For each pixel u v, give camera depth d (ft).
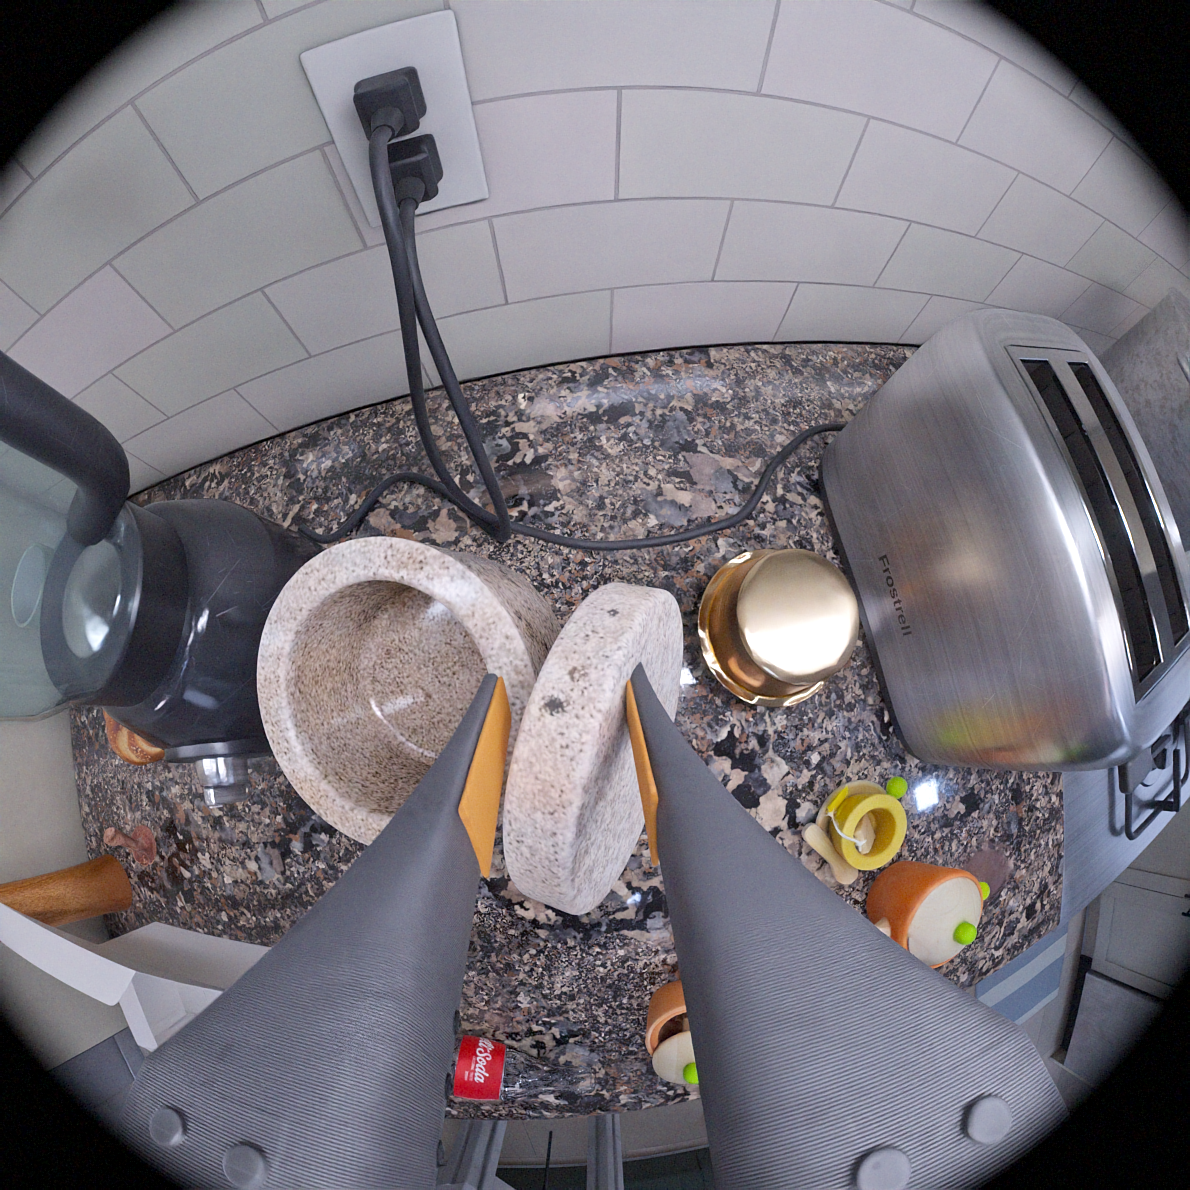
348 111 0.424
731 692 0.916
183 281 0.607
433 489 1.122
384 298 0.859
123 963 0.432
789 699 0.909
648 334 1.150
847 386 1.186
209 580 0.602
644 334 1.148
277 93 0.353
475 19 0.333
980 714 0.654
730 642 0.852
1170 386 0.562
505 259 0.836
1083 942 2.875
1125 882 2.427
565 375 1.201
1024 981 2.895
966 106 0.396
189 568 0.590
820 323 1.141
